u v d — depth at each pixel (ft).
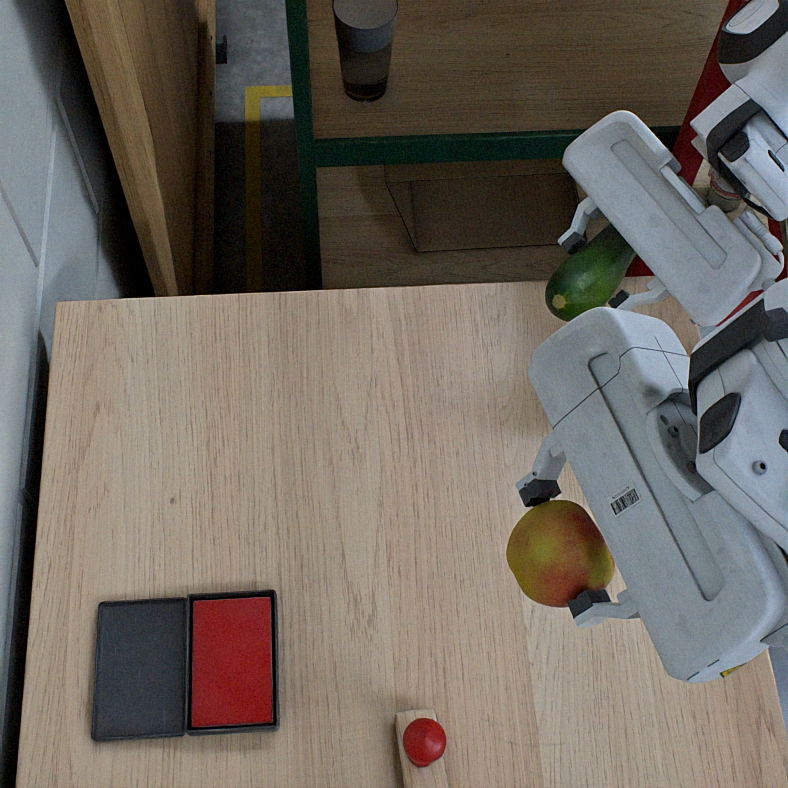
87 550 3.120
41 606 3.047
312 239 5.860
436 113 5.362
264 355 3.409
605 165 3.209
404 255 6.564
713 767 2.890
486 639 3.029
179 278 5.421
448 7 5.673
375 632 3.032
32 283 3.499
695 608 1.824
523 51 5.550
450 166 6.010
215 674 2.927
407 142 5.216
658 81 5.479
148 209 4.574
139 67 4.514
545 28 5.621
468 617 3.055
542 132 5.247
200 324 3.454
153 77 4.881
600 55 5.547
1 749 2.971
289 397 3.346
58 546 3.124
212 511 3.179
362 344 3.433
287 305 3.490
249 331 3.446
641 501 1.918
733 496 1.597
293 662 2.991
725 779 2.877
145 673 2.961
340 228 6.642
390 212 6.701
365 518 3.178
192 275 5.942
